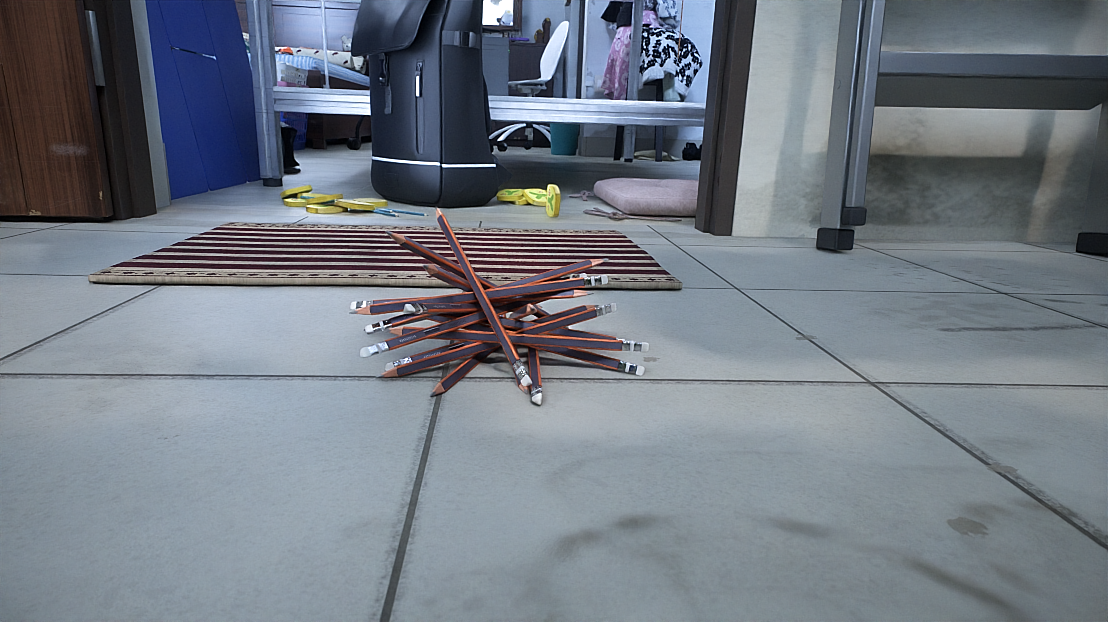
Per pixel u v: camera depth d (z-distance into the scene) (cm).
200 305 65.8
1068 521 33.8
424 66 139.2
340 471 35.9
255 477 35.1
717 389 48.9
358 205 133.4
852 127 102.0
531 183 216.6
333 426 41.0
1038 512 34.5
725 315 68.5
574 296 53.4
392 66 144.0
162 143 133.1
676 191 145.9
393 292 73.3
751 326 65.0
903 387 50.6
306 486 34.3
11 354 51.4
